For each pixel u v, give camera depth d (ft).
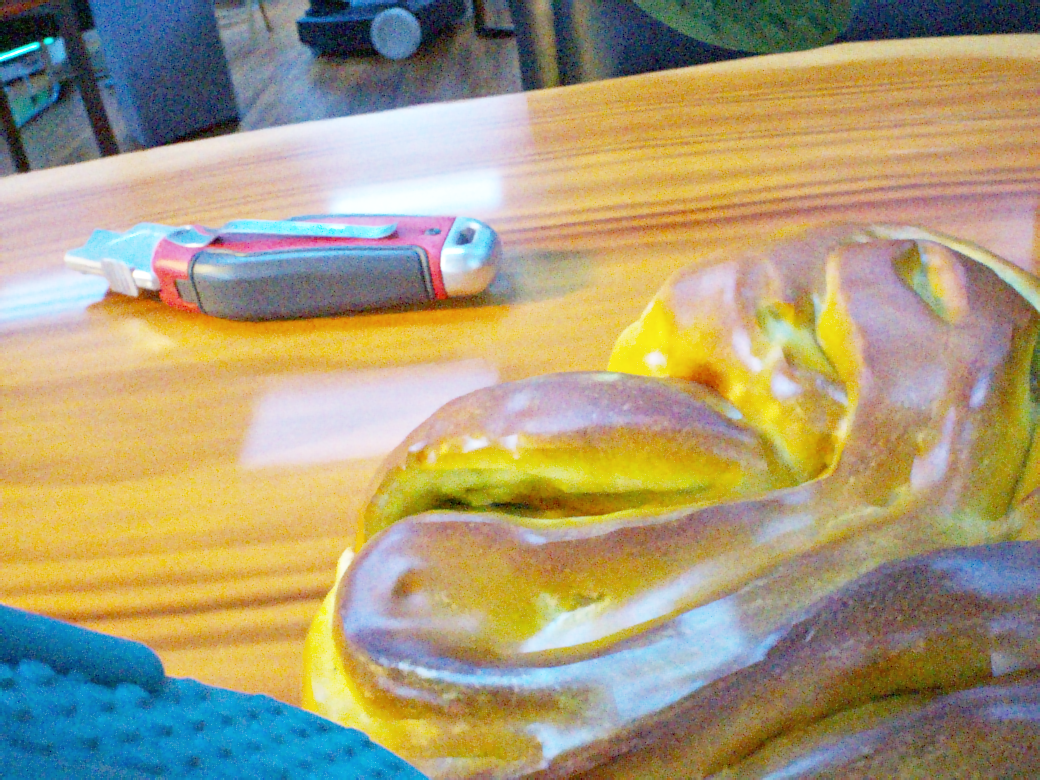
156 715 0.204
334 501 0.626
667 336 0.479
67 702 0.182
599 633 0.351
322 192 1.101
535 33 1.977
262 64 12.558
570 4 1.786
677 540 0.359
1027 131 1.022
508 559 0.373
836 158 1.000
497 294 0.833
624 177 1.017
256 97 11.046
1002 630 0.291
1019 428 0.385
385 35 11.388
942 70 1.237
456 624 0.367
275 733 0.235
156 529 0.623
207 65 9.832
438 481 0.451
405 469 0.445
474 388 0.716
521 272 0.862
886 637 0.299
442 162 1.127
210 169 1.245
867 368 0.400
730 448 0.397
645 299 0.793
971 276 0.460
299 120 9.888
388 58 11.644
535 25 1.969
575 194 0.994
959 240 0.537
